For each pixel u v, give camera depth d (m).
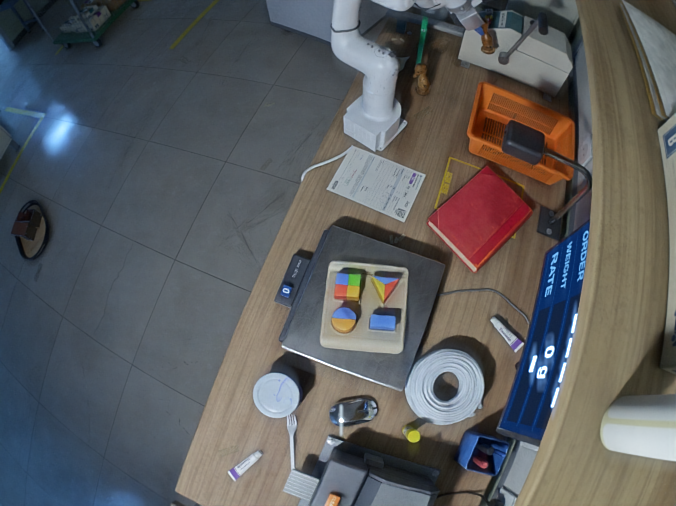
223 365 0.838
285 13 2.036
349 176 0.969
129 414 1.595
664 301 0.218
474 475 0.737
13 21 2.572
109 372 1.661
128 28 2.520
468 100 1.042
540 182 0.953
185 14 2.493
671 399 0.139
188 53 2.310
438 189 0.953
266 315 0.871
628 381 0.203
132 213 1.927
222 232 1.868
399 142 0.998
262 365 0.836
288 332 0.812
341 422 0.771
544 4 1.116
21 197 2.031
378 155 0.987
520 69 1.017
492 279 0.878
